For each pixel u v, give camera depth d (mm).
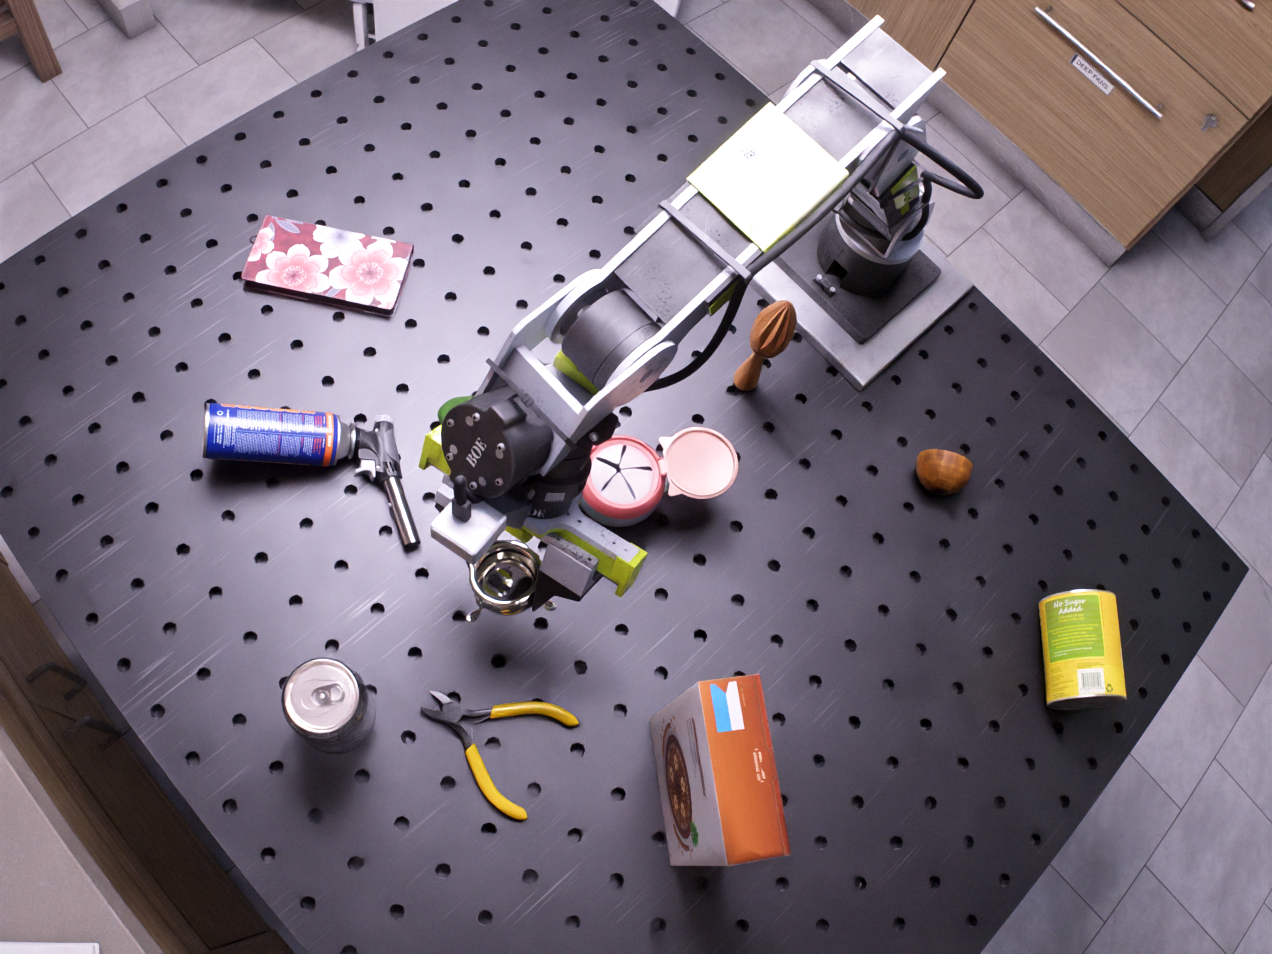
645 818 807
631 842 798
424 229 995
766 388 987
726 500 932
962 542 956
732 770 648
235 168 989
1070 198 2299
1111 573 971
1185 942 1708
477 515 624
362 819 770
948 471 926
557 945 756
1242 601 2029
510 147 1054
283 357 916
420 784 789
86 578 805
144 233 943
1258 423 2236
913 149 671
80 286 909
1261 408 2257
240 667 800
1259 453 2200
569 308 604
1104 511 998
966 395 1024
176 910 1046
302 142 1023
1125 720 910
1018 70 2112
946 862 830
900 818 840
